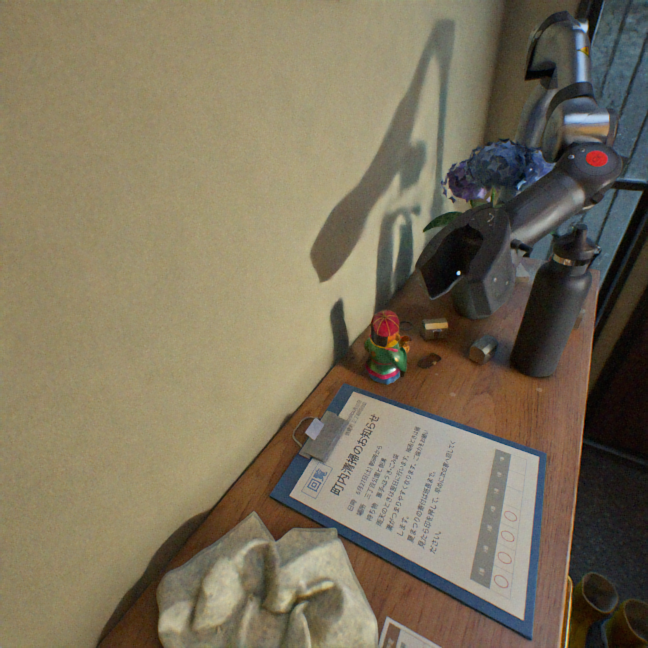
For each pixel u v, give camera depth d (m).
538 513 0.452
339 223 0.572
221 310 0.407
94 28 0.239
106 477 0.340
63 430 0.294
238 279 0.416
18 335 0.250
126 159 0.278
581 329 0.723
